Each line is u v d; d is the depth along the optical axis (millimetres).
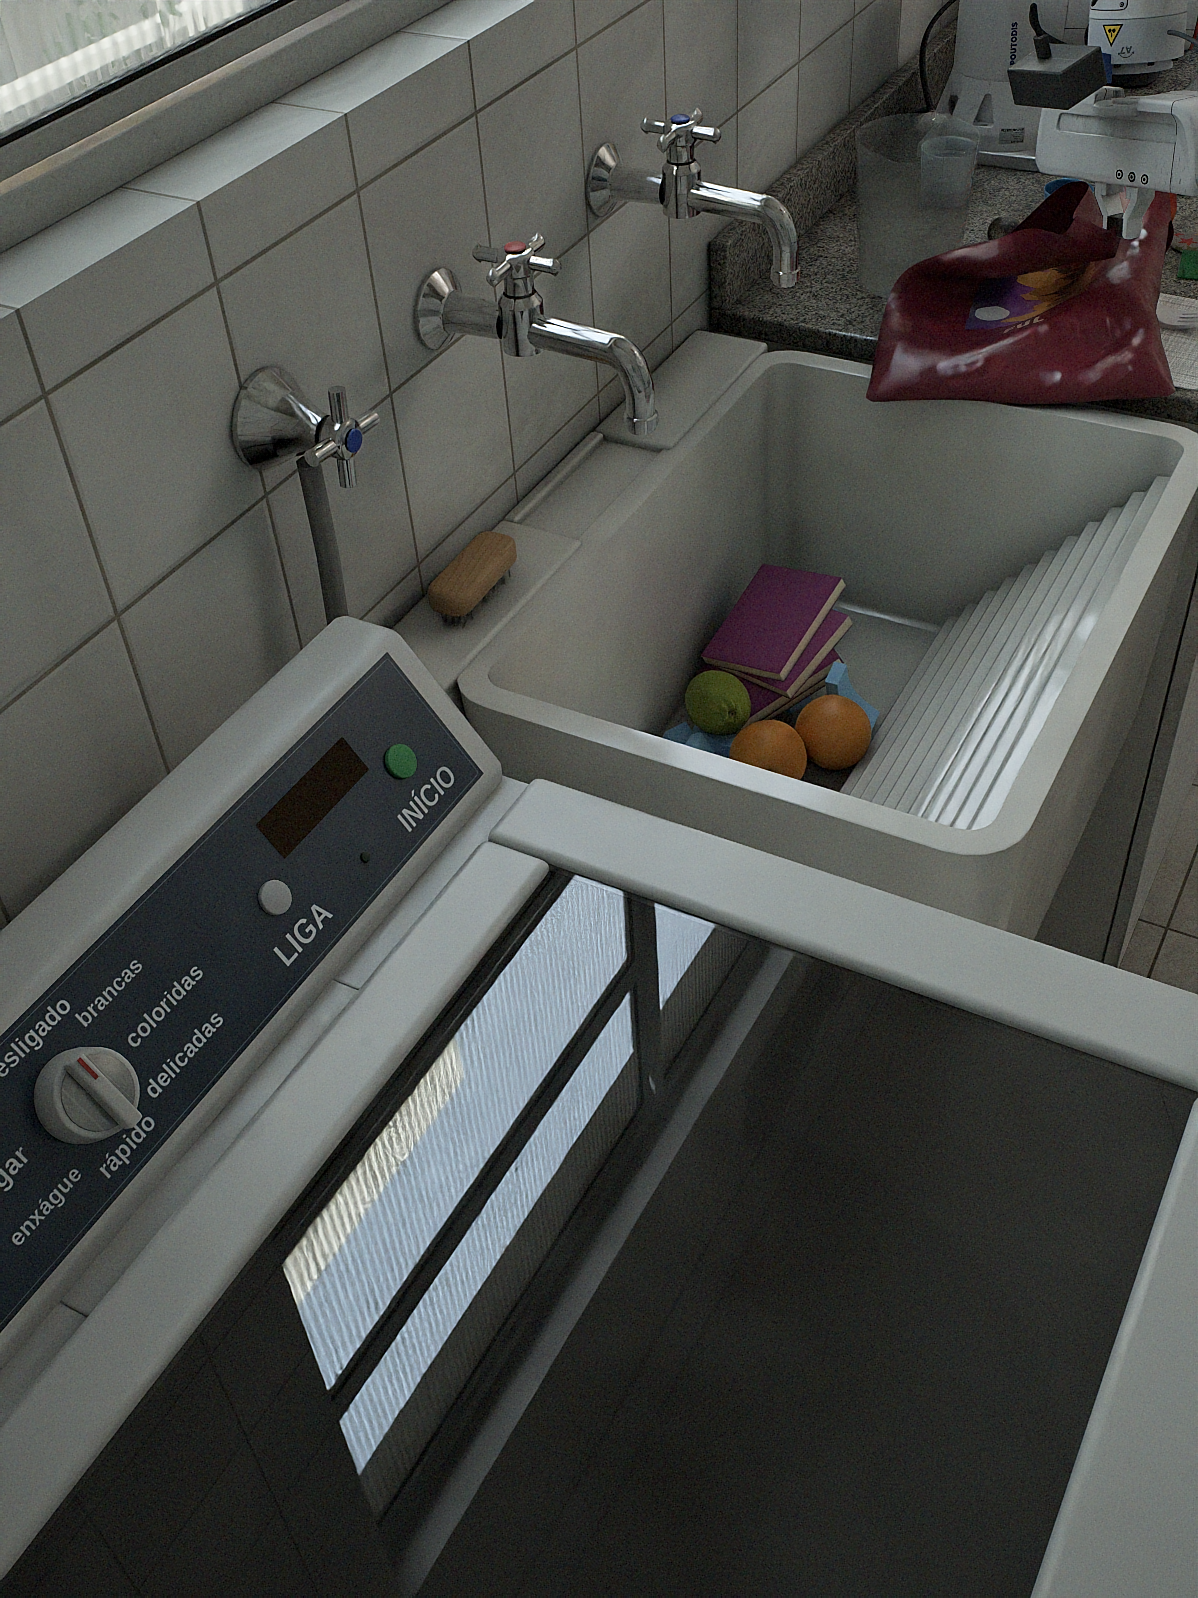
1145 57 1317
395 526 1215
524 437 1352
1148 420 1419
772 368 1535
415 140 1095
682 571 1479
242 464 1033
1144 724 1680
